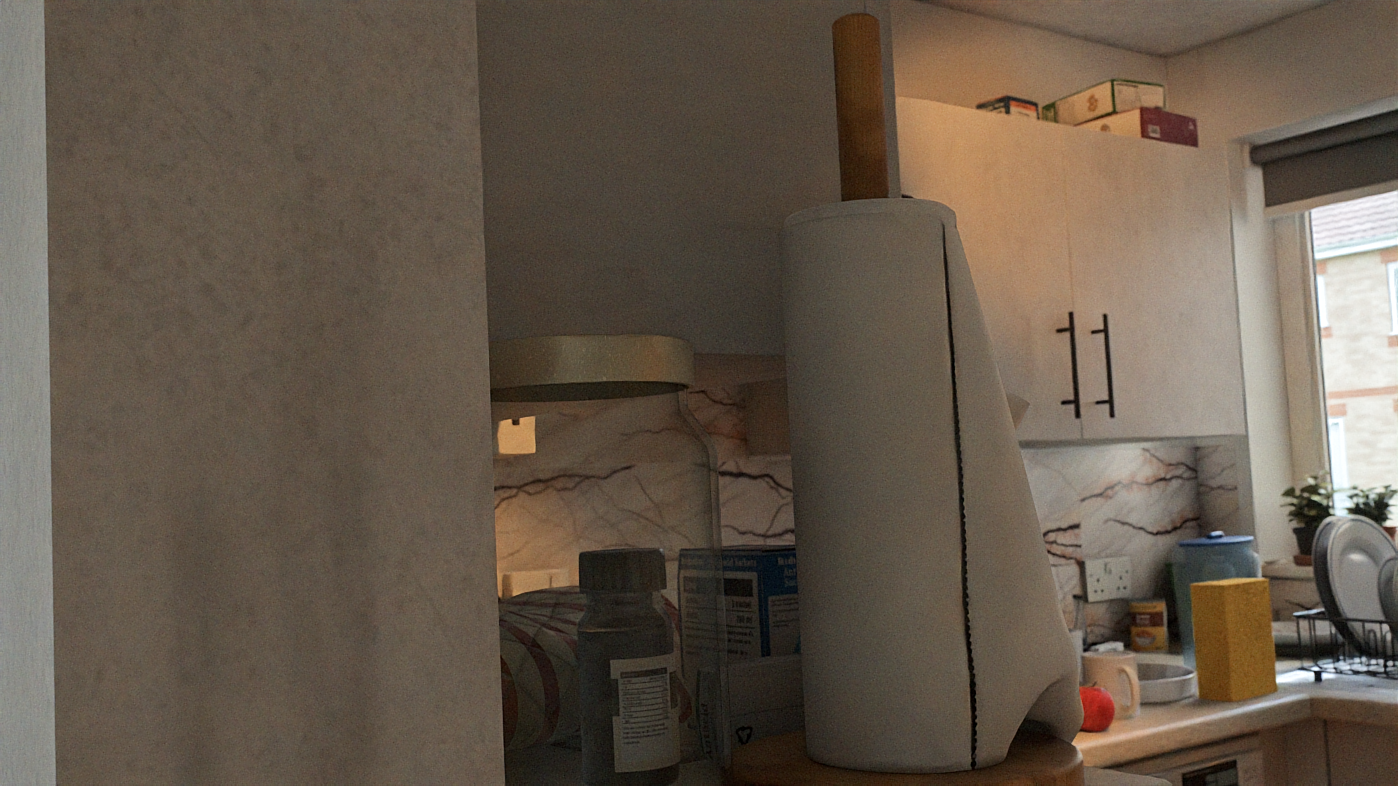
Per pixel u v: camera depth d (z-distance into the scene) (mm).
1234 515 3077
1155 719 2108
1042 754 554
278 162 317
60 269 288
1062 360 2424
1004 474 554
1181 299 2639
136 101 300
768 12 652
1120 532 2982
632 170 599
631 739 585
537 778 630
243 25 315
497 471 2132
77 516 286
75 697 283
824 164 664
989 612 538
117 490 291
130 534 292
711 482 2365
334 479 318
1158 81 3203
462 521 336
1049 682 549
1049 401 2394
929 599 534
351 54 330
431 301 336
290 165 319
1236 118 3076
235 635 302
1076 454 2921
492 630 338
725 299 622
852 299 550
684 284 610
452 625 332
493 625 338
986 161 2355
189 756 295
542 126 575
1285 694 2278
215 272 307
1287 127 3007
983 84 2854
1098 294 2496
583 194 583
